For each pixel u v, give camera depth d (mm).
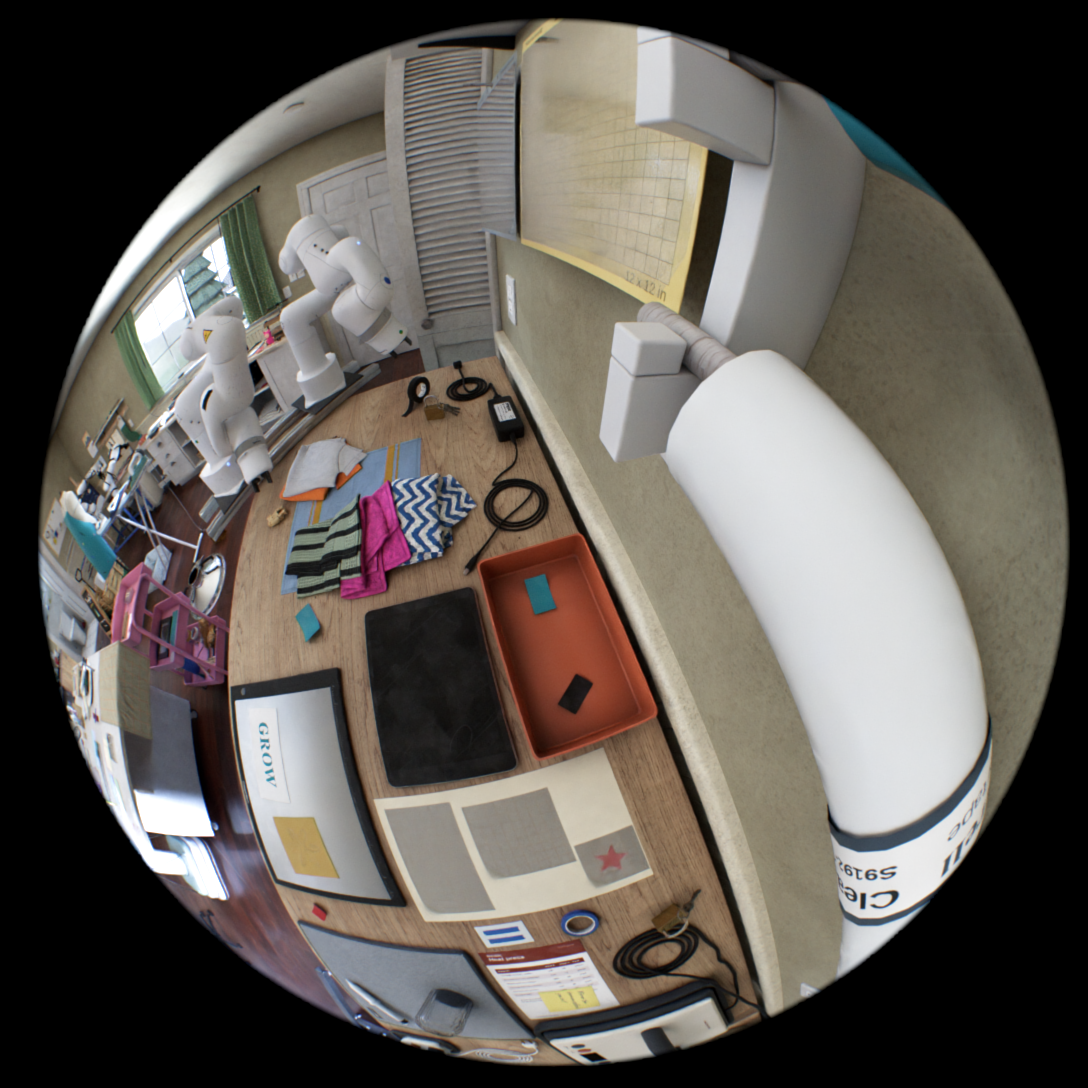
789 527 59
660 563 336
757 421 64
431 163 367
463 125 281
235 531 1548
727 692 254
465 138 349
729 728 256
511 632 413
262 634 385
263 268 1179
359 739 327
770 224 51
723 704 263
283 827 218
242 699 314
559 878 246
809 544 54
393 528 444
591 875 247
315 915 136
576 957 164
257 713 308
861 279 57
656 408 114
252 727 293
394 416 657
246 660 356
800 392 60
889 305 51
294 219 1013
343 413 679
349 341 2280
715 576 245
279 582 437
